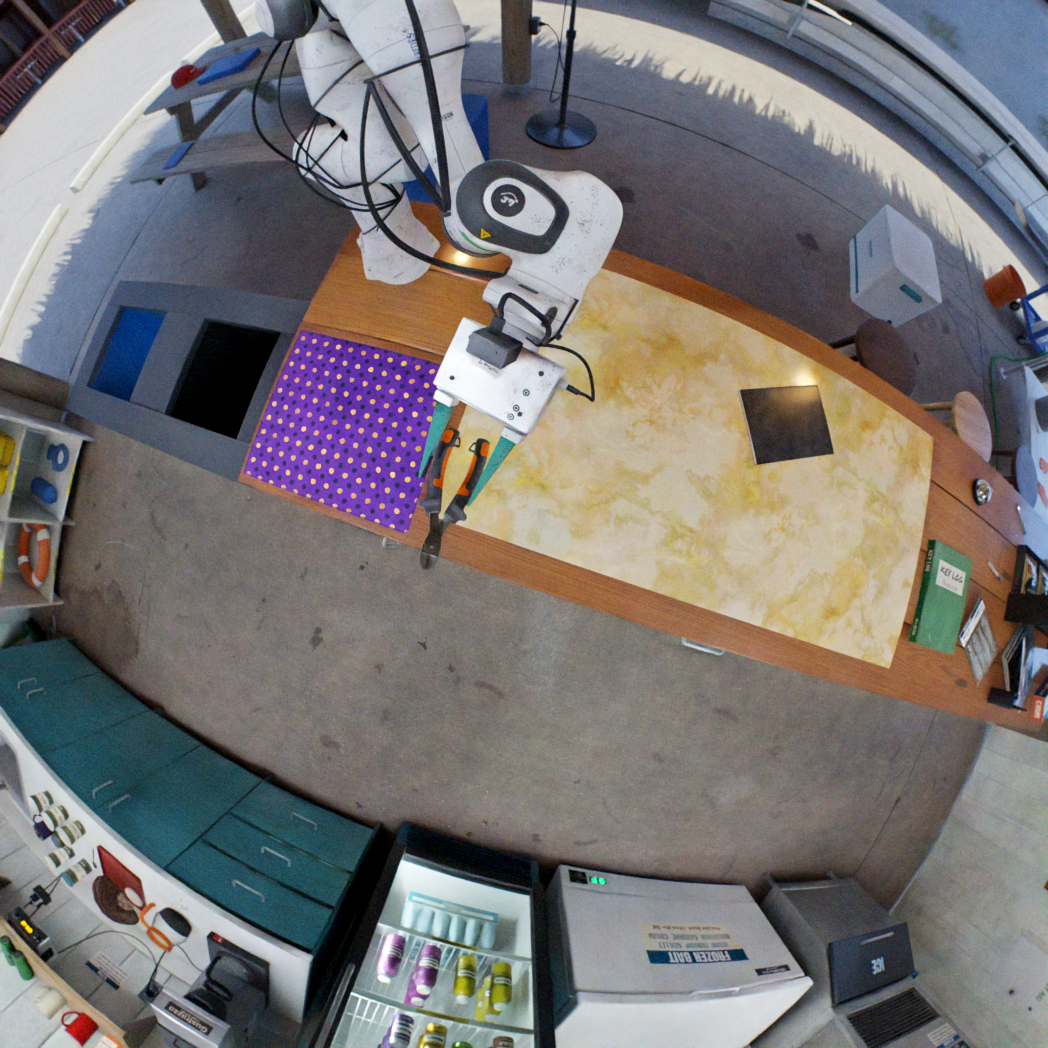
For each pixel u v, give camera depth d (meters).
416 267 0.821
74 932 0.520
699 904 1.462
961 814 1.580
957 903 1.126
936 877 1.459
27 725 0.908
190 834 1.066
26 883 0.519
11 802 0.776
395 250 0.747
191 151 1.373
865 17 0.938
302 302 0.929
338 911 1.103
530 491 0.830
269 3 0.159
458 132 0.354
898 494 0.834
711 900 1.497
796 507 0.832
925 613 0.796
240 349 1.180
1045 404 1.423
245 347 1.199
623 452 0.834
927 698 0.818
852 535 0.830
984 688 0.818
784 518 0.831
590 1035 0.828
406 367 0.841
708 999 0.847
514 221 0.336
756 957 1.070
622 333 0.843
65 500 1.631
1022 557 0.799
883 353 1.121
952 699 0.817
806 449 0.826
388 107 0.432
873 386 0.846
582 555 0.826
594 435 0.835
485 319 0.846
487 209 0.326
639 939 1.203
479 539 0.830
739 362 0.843
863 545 0.829
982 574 0.831
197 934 0.787
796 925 1.225
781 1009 0.823
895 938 0.905
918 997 0.545
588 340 0.842
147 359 0.924
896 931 0.940
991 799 1.380
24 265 1.694
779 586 0.825
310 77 0.333
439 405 0.492
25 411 1.418
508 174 0.310
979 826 1.358
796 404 0.829
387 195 0.617
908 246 1.390
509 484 0.831
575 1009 0.838
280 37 0.216
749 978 0.945
